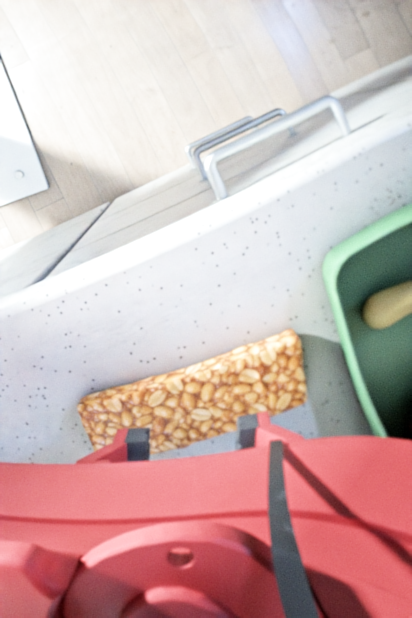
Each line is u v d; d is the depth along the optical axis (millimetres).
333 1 818
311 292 200
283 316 207
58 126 1083
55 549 107
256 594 79
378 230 170
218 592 82
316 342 202
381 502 97
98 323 239
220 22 924
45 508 131
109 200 1071
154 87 1000
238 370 205
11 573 92
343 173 187
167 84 990
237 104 945
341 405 199
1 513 131
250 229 208
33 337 252
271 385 199
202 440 215
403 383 185
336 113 307
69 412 252
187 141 995
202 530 86
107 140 1052
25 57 1082
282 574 74
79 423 251
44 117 1090
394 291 173
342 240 191
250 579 80
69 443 255
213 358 218
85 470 151
